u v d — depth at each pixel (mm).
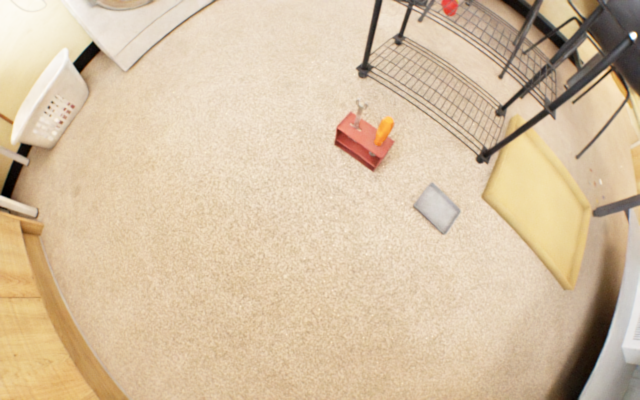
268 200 575
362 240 555
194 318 509
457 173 595
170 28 719
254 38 708
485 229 561
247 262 542
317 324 512
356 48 693
